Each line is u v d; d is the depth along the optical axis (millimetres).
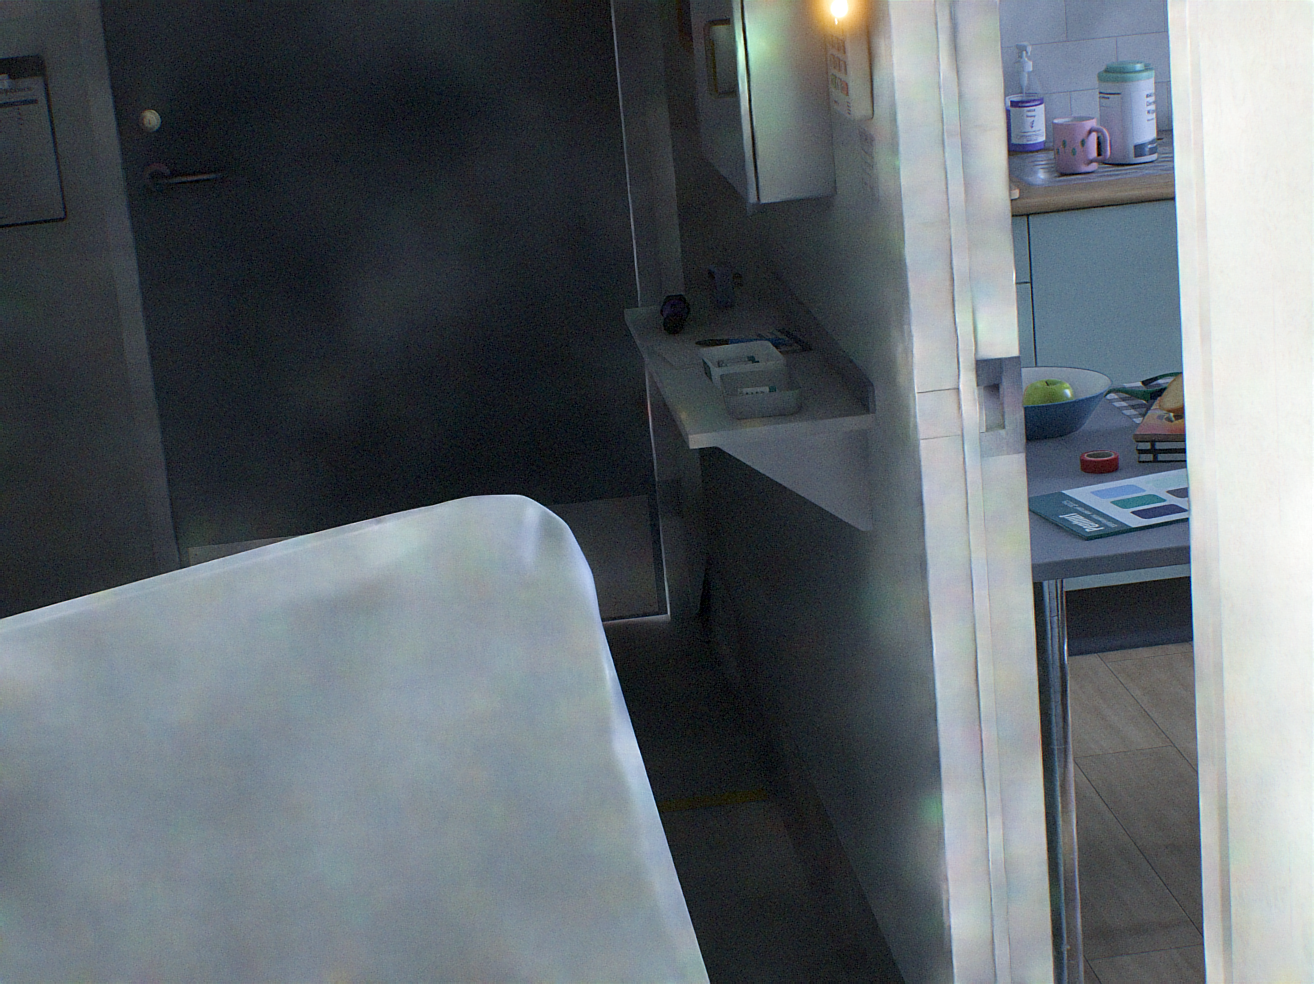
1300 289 1631
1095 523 3351
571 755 1628
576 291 5348
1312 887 1743
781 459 3326
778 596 4416
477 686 1602
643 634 5463
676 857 4344
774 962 3936
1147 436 3617
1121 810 4360
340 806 1540
